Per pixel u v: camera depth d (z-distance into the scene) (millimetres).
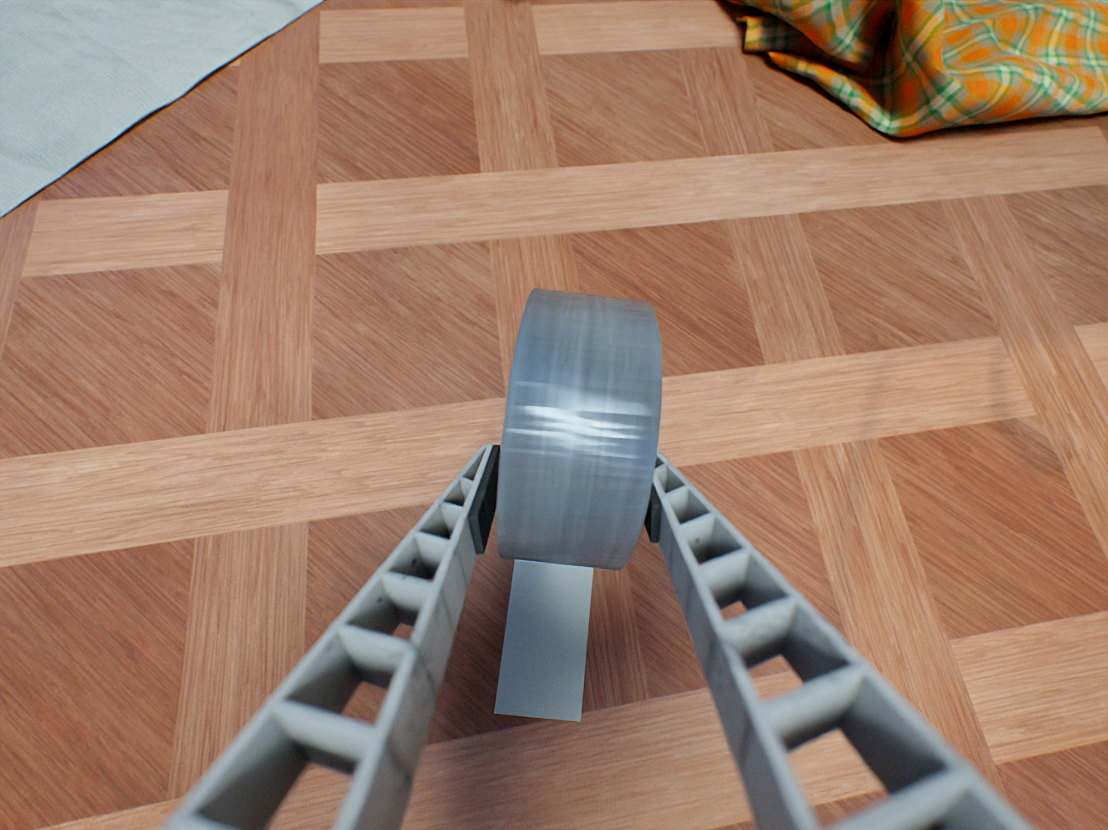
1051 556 153
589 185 189
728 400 163
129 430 146
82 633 129
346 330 162
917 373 171
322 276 168
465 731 127
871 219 193
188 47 194
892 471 159
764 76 215
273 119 188
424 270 171
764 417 162
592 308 86
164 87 188
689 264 180
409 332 163
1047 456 164
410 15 212
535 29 214
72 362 152
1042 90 188
